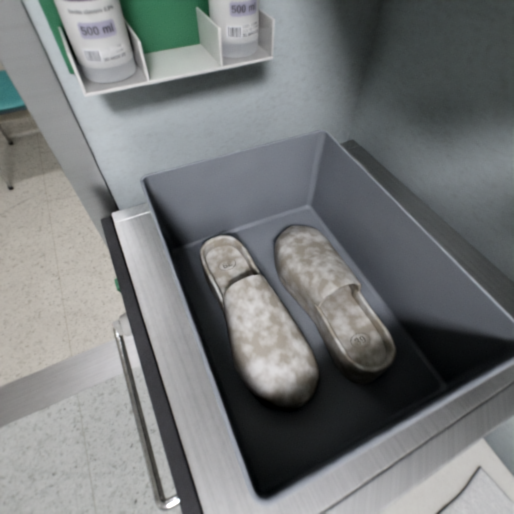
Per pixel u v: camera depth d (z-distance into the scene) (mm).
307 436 412
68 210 1790
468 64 536
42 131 525
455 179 630
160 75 467
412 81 641
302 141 532
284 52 622
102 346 1333
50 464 1088
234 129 695
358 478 390
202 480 385
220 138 695
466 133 579
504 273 606
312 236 540
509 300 541
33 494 1039
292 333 436
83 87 426
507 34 474
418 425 425
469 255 596
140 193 704
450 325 412
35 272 1544
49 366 1280
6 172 1969
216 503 373
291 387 405
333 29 633
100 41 407
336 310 486
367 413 429
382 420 424
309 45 635
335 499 377
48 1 420
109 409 1193
